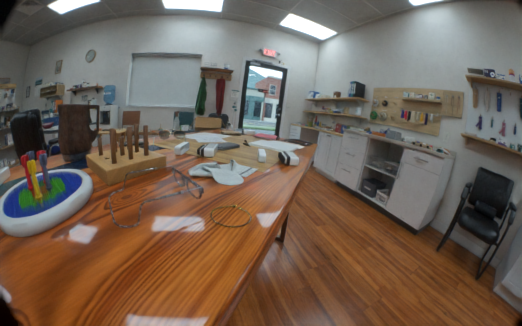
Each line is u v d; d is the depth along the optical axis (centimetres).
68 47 165.8
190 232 20.5
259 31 322.9
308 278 91.9
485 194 78.1
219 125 181.8
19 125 36.2
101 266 10.7
